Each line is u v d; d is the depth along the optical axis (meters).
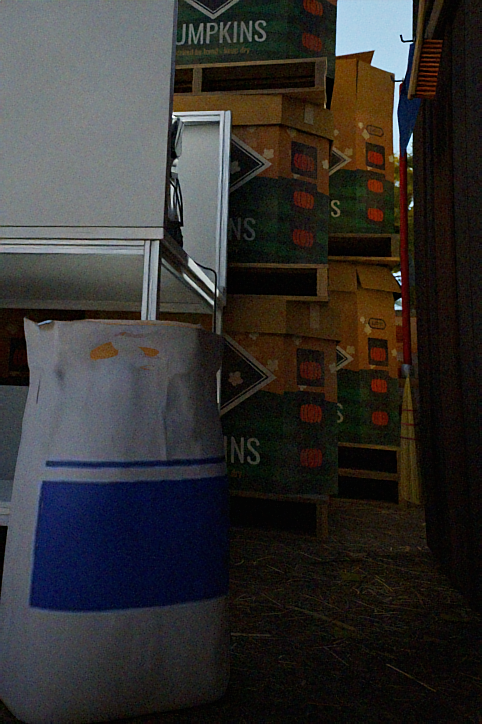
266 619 1.808
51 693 1.183
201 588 1.290
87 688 1.189
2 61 1.890
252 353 3.008
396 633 1.788
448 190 2.185
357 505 3.957
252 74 3.326
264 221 3.113
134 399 1.297
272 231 3.100
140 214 1.739
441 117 2.398
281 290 3.668
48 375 1.323
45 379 1.331
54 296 2.903
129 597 1.226
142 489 1.263
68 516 1.230
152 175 1.753
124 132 1.788
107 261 2.060
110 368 1.302
